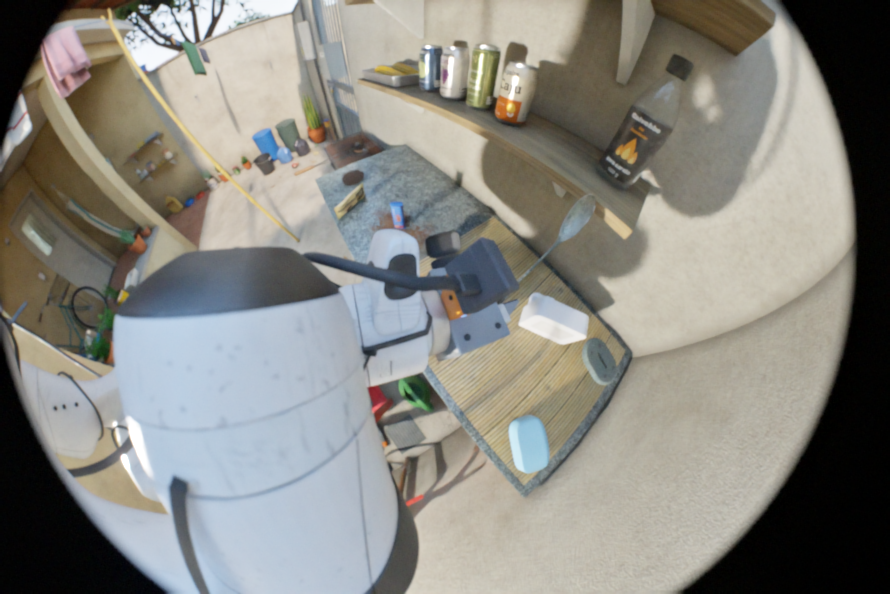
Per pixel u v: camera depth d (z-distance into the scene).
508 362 0.431
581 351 0.429
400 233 0.138
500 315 0.176
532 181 0.512
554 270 0.577
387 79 0.498
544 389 0.386
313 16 1.116
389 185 0.807
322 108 2.498
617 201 0.219
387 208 0.729
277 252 0.061
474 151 0.644
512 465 0.291
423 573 0.130
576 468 0.244
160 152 1.482
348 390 0.052
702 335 0.213
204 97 1.533
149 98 0.985
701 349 0.201
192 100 1.441
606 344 0.430
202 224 1.878
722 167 0.128
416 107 0.710
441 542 0.215
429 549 0.201
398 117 0.933
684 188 0.201
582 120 0.316
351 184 0.817
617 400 0.330
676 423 0.145
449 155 0.769
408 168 0.877
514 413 0.361
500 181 0.617
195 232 1.801
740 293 0.131
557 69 0.293
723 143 0.112
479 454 0.553
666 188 0.231
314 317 0.051
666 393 0.216
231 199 2.127
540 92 0.355
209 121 1.779
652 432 0.176
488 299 0.105
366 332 0.121
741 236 0.122
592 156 0.289
